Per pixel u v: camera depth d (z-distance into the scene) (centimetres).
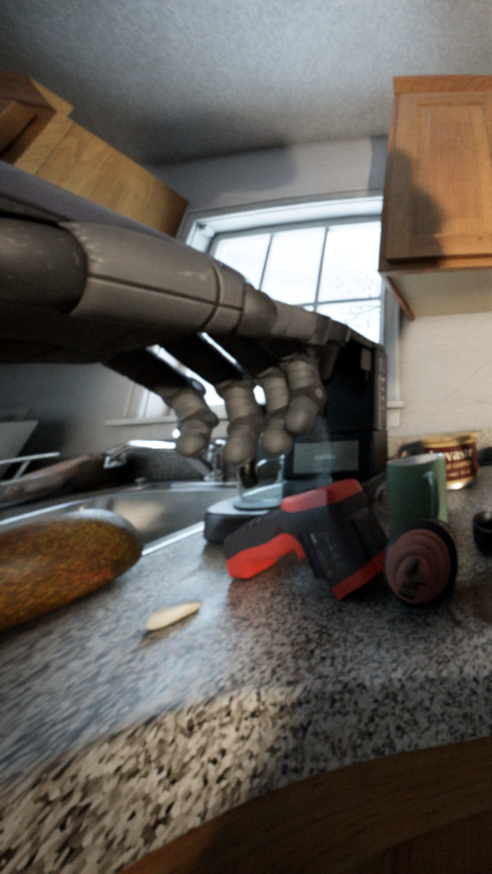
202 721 10.1
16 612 16.1
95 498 47.4
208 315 7.0
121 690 11.6
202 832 10.8
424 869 11.2
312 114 91.3
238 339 11.0
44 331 6.1
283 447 11.3
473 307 80.0
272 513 20.3
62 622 16.4
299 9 62.4
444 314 83.2
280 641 13.5
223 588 18.3
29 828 9.5
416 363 78.9
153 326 6.1
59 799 9.6
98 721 10.7
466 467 48.9
